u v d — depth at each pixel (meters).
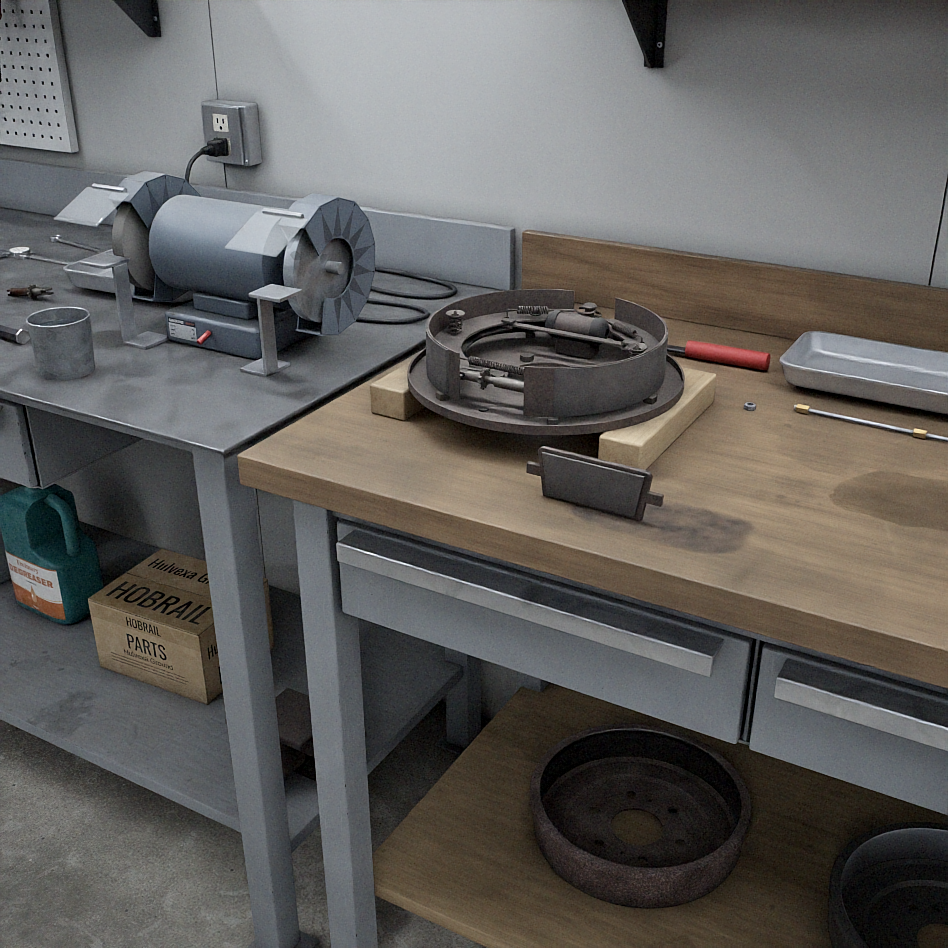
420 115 1.802
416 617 1.303
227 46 1.938
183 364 1.533
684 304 1.673
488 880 1.634
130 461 2.511
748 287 1.613
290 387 1.458
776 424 1.348
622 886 1.566
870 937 1.529
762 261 1.617
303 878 1.901
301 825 1.734
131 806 2.055
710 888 1.600
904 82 1.432
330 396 1.536
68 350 1.468
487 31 1.689
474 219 1.828
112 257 1.576
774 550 1.085
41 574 2.179
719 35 1.523
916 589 1.022
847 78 1.464
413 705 1.995
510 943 1.534
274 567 2.407
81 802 2.064
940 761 1.035
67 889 1.880
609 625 1.125
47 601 2.205
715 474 1.230
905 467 1.244
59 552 2.182
